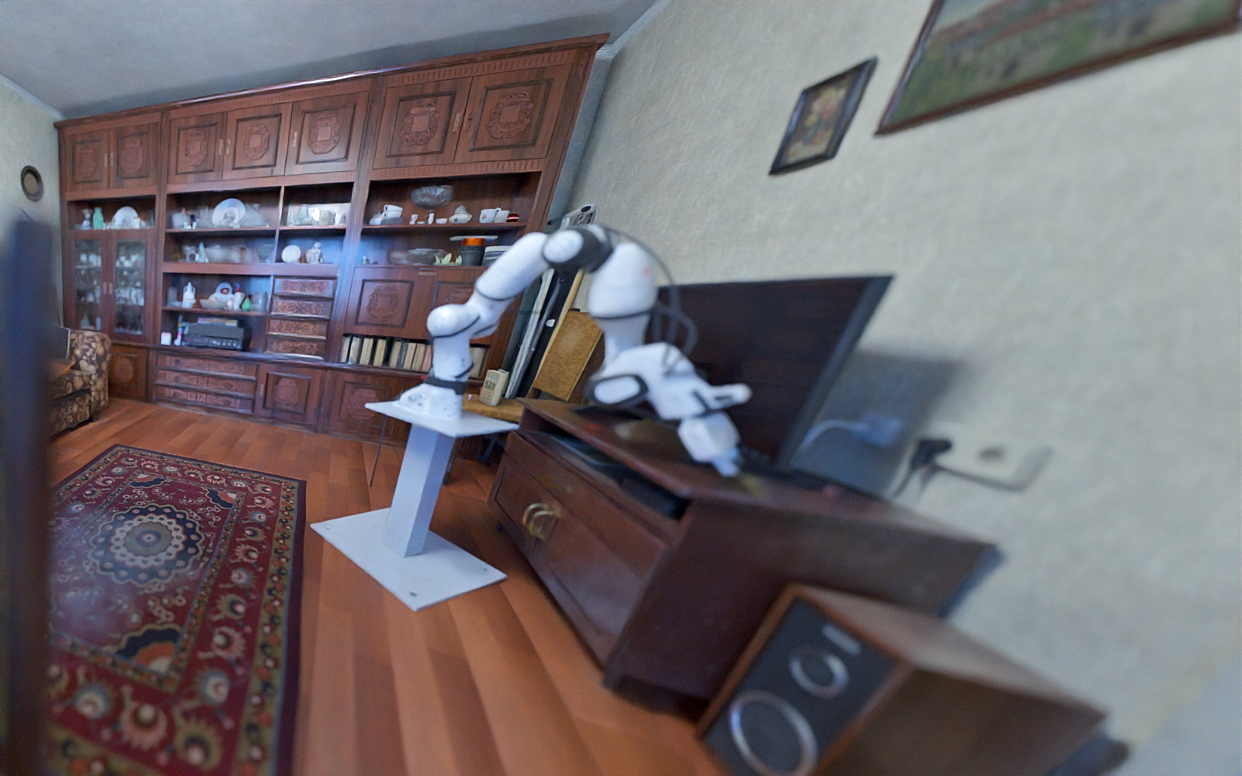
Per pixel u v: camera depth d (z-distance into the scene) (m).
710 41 1.468
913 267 0.829
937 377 0.769
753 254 1.185
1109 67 0.617
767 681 0.781
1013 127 0.715
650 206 1.652
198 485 1.991
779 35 1.203
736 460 0.850
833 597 0.727
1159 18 0.570
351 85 2.339
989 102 0.743
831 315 0.778
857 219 0.941
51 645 0.350
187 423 2.984
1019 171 0.701
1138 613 0.531
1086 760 0.549
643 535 0.916
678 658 0.894
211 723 0.878
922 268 0.815
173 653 1.047
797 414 0.809
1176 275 0.540
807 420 0.797
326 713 0.919
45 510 0.309
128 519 1.660
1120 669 0.537
